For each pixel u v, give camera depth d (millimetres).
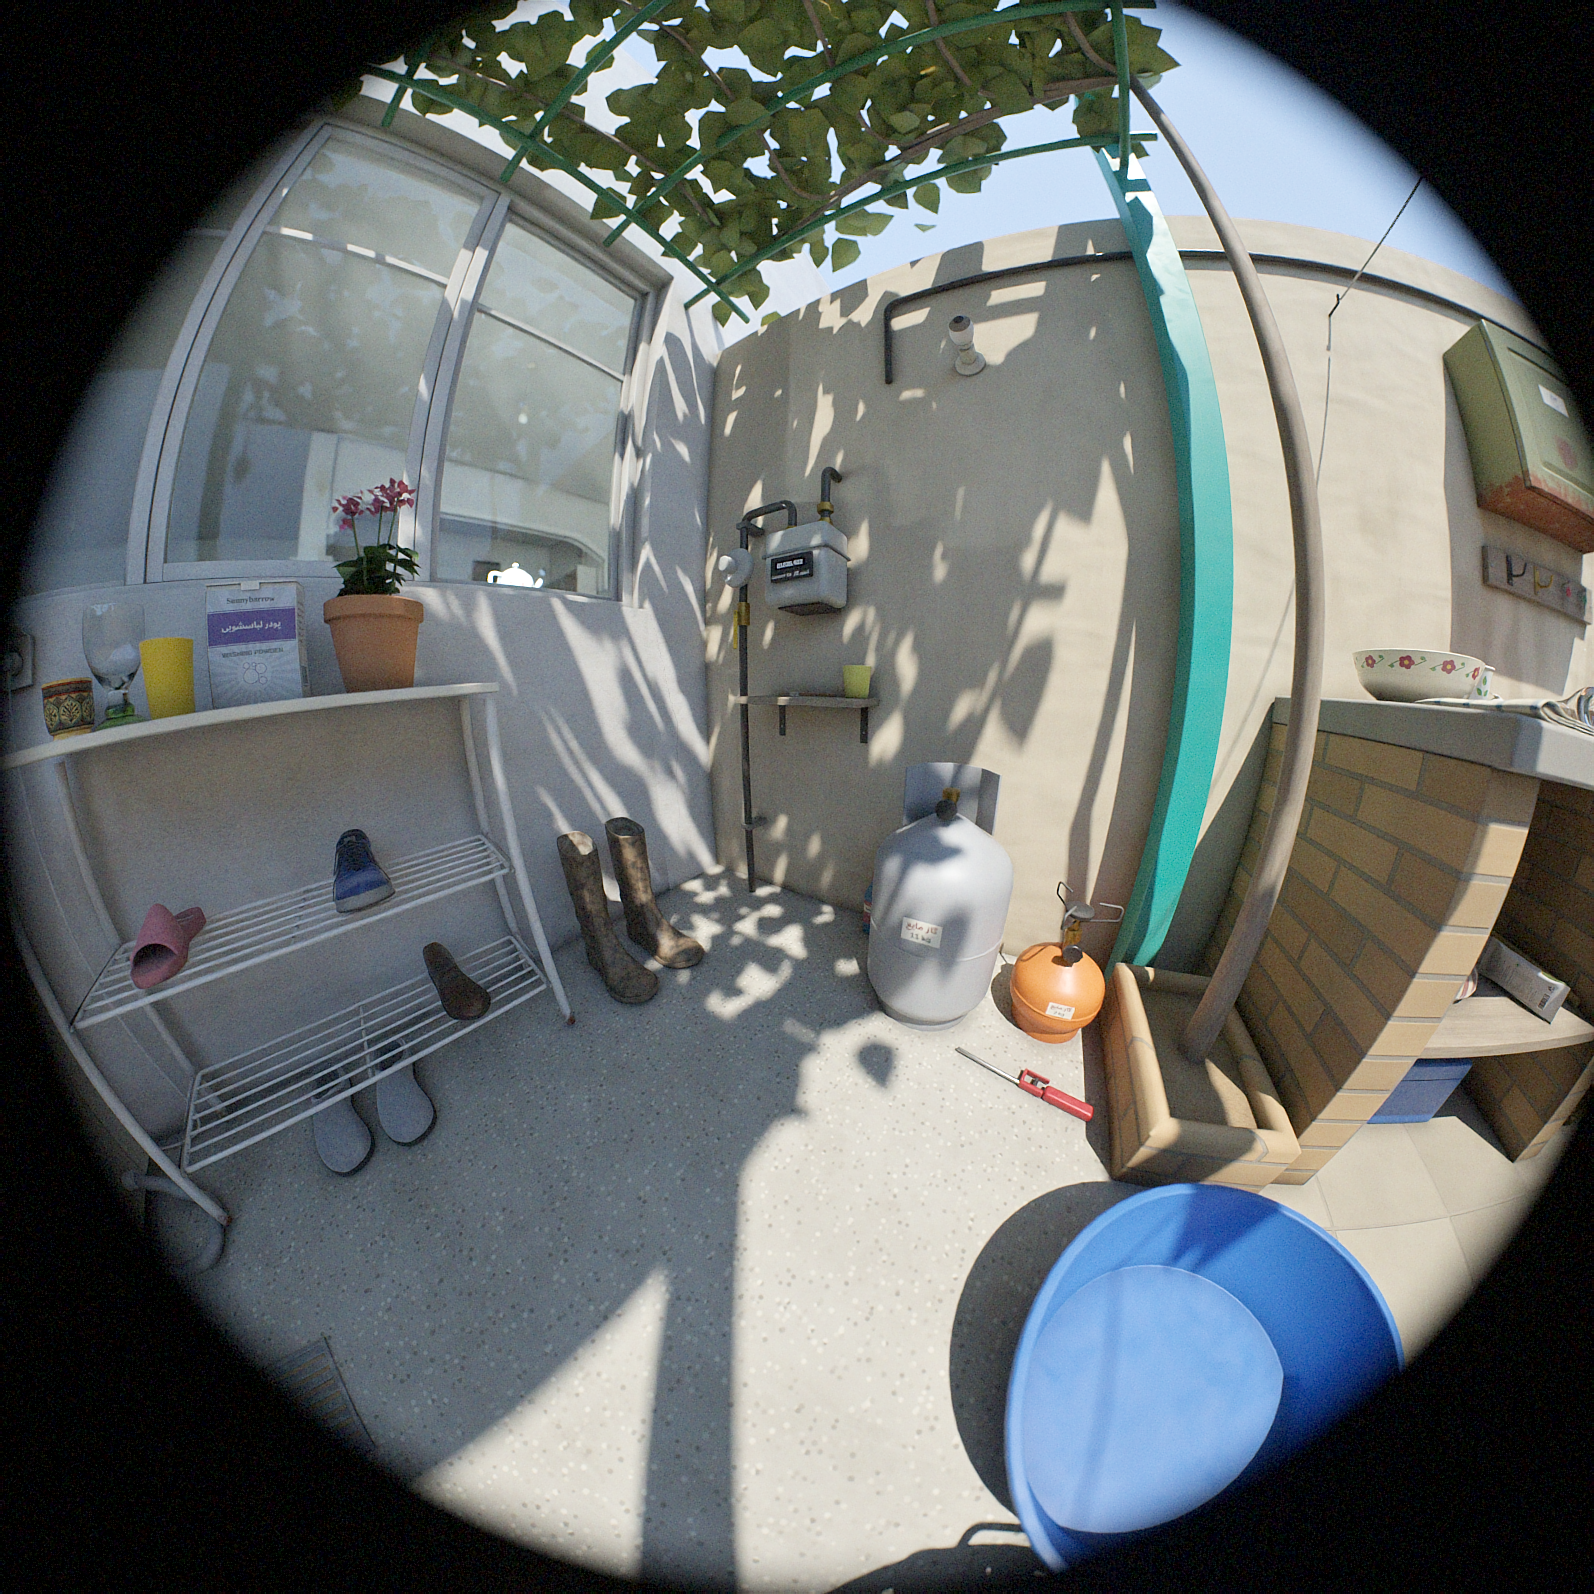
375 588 381
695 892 1263
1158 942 637
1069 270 485
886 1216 363
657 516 1017
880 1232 341
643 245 638
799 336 871
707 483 1158
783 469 1005
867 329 772
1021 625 788
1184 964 696
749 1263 296
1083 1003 592
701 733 1335
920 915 630
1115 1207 243
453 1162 318
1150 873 636
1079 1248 212
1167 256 310
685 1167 421
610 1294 225
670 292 796
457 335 438
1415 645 320
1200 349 365
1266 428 403
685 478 1073
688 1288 254
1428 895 164
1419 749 200
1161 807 633
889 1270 289
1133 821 732
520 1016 649
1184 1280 175
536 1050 577
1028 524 728
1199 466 445
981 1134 476
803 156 380
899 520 875
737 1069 617
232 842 265
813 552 855
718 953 959
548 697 833
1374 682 320
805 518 1004
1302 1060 283
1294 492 270
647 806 1155
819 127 306
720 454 1109
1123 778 731
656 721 1152
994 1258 287
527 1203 306
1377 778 269
